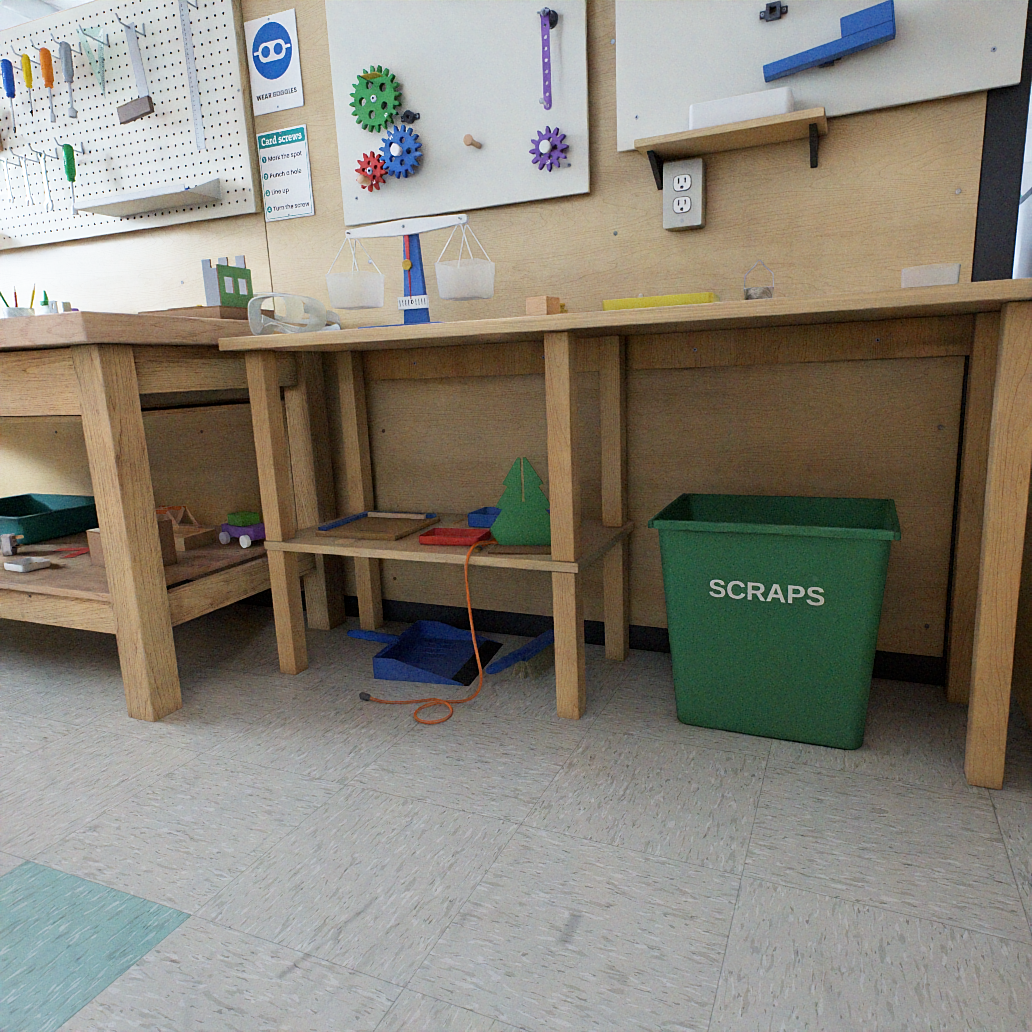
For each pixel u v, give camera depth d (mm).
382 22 1618
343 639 1849
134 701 1453
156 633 1438
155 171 1946
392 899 932
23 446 2423
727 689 1287
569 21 1462
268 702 1510
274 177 1836
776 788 1135
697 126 1335
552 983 796
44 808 1171
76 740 1388
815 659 1211
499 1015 761
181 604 1517
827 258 1388
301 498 1868
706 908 894
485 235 1649
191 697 1551
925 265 1329
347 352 1769
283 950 859
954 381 1346
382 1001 784
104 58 1939
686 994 776
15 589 1559
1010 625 1061
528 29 1497
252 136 1835
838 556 1154
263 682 1610
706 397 1525
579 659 1361
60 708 1529
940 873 941
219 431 2076
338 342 1360
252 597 2155
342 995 794
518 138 1547
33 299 2157
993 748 1101
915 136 1299
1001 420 1017
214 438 2088
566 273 1592
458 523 1694
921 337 1334
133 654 1427
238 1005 788
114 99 1953
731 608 1245
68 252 2171
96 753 1336
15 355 1410
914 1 1241
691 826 1051
